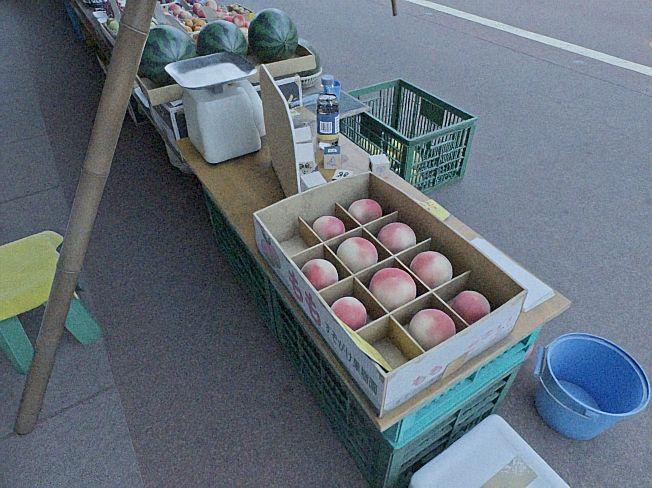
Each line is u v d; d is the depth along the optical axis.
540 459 0.875
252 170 1.184
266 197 1.088
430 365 0.628
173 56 1.282
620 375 1.065
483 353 0.736
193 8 2.536
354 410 0.908
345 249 0.827
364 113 1.802
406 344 0.701
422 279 0.785
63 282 0.917
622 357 1.052
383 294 0.744
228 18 2.364
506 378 0.945
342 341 0.660
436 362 0.634
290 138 0.881
